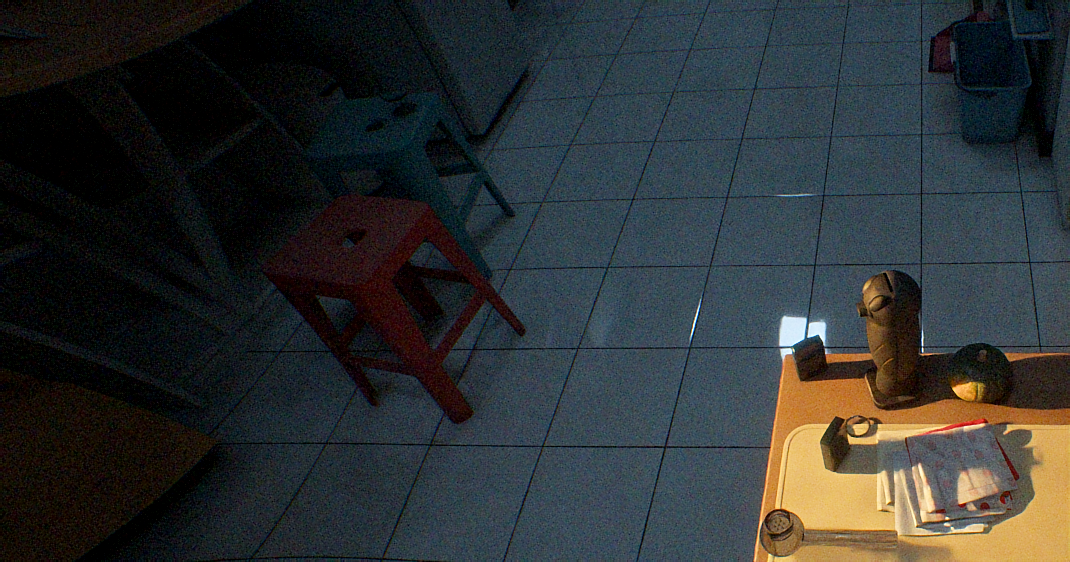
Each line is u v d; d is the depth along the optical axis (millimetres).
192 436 1672
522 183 2363
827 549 742
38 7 1474
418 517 1633
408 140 1768
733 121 2500
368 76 2308
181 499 1700
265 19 2204
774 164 2342
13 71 1349
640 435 1738
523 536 1593
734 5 3022
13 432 1494
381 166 1774
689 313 1968
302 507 1664
